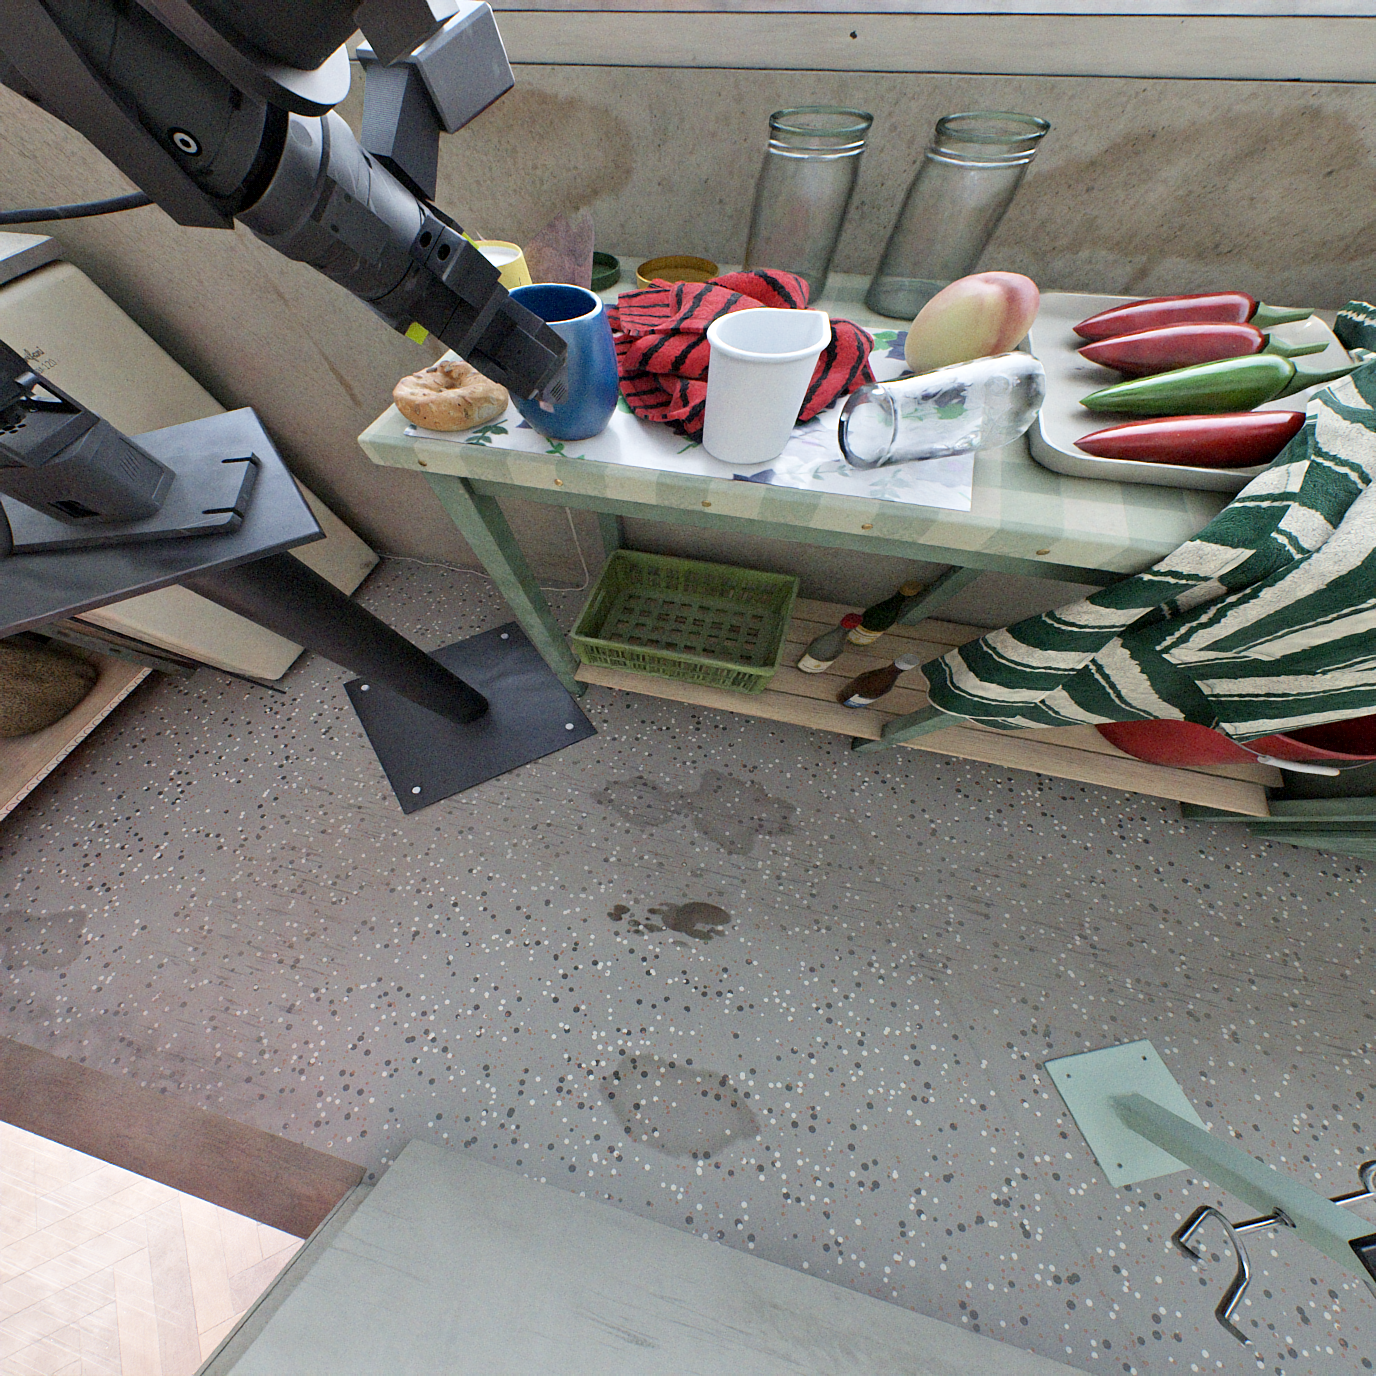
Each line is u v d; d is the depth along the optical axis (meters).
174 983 0.895
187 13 0.117
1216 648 0.346
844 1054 0.822
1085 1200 0.730
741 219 0.481
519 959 0.903
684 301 0.343
